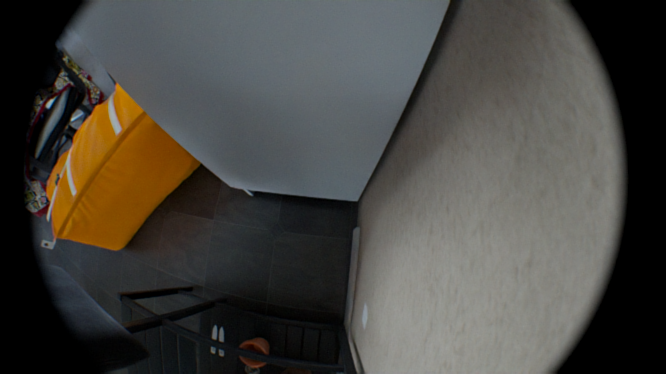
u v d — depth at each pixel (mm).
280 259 730
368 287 424
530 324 51
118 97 414
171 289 553
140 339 289
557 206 55
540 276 56
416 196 237
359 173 483
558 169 55
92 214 428
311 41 181
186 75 224
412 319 182
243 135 370
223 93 261
